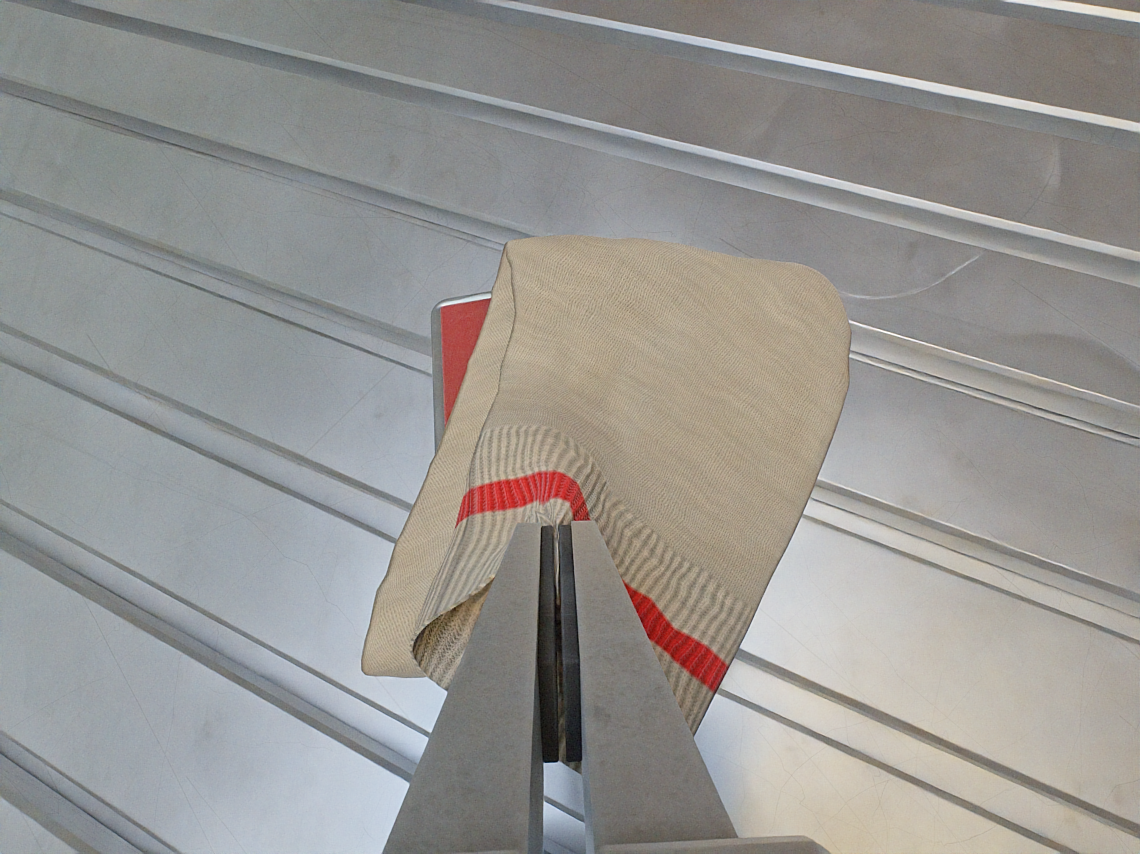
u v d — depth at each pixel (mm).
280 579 161
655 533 129
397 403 176
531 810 52
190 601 162
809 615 143
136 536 170
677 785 51
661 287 154
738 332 155
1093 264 173
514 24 238
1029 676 133
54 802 154
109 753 150
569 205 194
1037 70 191
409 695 147
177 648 158
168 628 167
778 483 148
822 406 157
